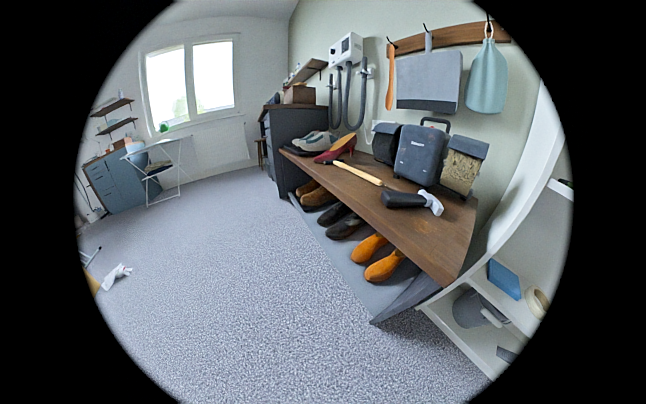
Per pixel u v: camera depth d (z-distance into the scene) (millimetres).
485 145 146
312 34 715
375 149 417
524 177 101
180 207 931
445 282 113
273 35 1035
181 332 202
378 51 397
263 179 1491
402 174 350
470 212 220
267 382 161
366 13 295
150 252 442
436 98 273
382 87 489
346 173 402
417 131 266
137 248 420
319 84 929
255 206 998
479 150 153
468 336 165
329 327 344
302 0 541
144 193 893
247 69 1211
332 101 865
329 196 925
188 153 1363
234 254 593
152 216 753
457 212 223
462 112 254
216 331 263
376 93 534
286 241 707
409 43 258
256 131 1793
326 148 700
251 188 1283
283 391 144
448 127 249
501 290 127
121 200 658
